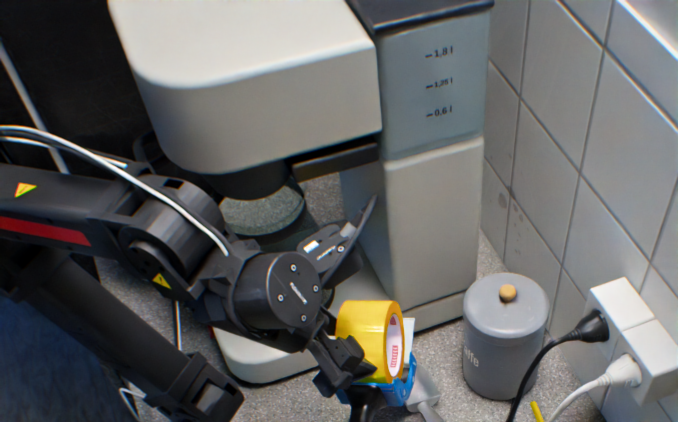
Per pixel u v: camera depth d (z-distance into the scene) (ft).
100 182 2.060
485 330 3.024
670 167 2.290
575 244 3.040
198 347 3.517
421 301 3.379
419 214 2.945
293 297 2.016
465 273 3.357
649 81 2.237
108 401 6.869
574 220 2.976
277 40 2.267
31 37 3.144
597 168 2.680
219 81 2.181
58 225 2.046
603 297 2.707
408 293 3.296
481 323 3.031
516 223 3.513
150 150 3.768
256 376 3.319
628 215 2.601
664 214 2.404
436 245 3.129
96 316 2.545
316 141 2.478
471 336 3.132
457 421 3.341
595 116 2.574
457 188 2.922
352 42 2.278
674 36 2.098
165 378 2.699
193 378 2.752
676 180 2.285
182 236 1.934
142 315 3.609
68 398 6.874
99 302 2.558
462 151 2.784
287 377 3.441
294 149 2.466
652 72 2.210
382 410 3.361
